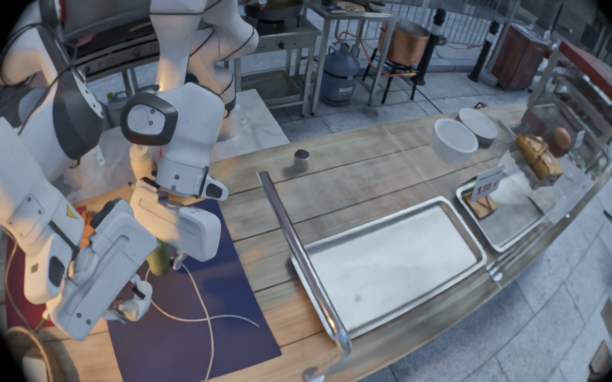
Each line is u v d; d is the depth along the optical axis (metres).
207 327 0.585
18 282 0.515
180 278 0.641
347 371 0.569
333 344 0.604
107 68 1.395
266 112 1.162
